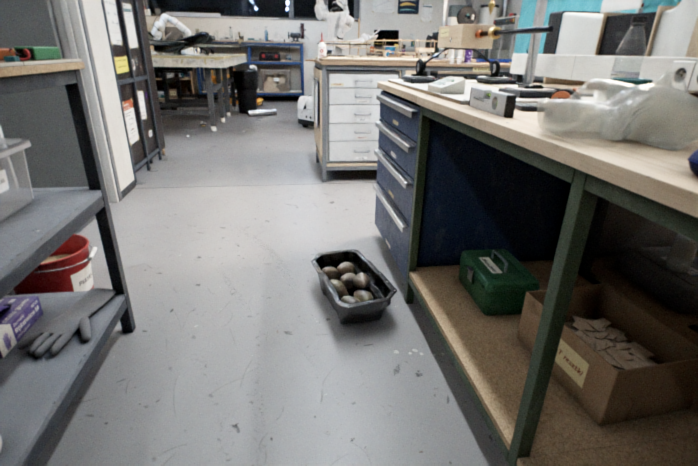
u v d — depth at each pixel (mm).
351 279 1738
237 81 6379
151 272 1922
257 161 3837
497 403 1044
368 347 1466
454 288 1548
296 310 1665
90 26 2469
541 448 927
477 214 1653
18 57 939
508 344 1256
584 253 1655
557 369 1114
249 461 1054
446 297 1490
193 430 1136
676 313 1424
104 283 1826
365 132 3144
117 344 1456
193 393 1257
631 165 581
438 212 1625
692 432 975
